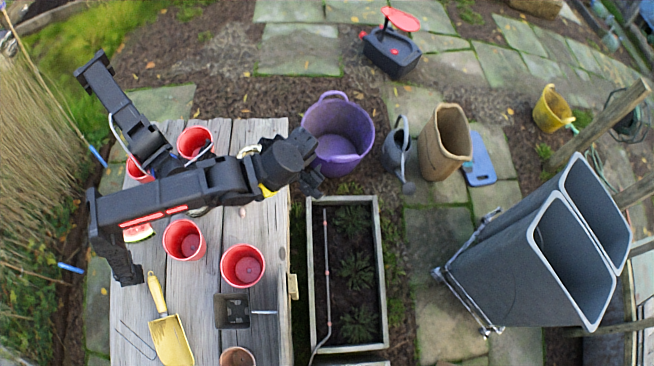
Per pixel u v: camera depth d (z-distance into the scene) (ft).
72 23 7.077
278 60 7.089
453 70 7.537
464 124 5.470
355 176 6.048
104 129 5.513
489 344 4.895
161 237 2.634
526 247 2.886
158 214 1.451
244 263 2.598
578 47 9.504
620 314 3.711
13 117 3.341
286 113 6.480
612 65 9.670
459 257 4.958
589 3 11.114
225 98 6.533
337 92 5.371
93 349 4.122
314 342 3.990
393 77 7.091
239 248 2.423
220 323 2.256
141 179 2.529
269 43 7.312
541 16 9.712
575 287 3.274
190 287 2.486
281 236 2.762
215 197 1.512
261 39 7.367
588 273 2.994
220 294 2.291
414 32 8.015
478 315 4.710
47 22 7.041
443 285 5.322
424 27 8.179
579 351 4.796
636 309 3.298
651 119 8.731
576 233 2.979
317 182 1.998
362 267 4.491
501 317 4.085
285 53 7.196
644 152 7.659
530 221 2.892
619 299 3.835
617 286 3.963
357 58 7.333
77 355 3.988
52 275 4.143
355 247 4.786
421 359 4.740
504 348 4.863
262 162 1.617
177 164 1.825
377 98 6.869
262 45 7.267
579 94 8.102
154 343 2.076
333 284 4.528
